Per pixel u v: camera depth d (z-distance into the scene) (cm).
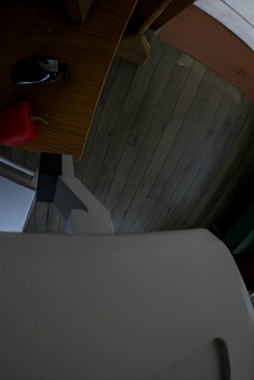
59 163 7.0
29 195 42.2
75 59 24.1
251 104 109.6
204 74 94.8
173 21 72.9
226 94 103.9
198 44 82.3
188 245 5.5
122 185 135.2
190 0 34.0
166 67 90.7
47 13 18.2
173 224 170.6
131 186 137.0
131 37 57.4
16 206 43.3
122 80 92.6
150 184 138.7
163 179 137.9
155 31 69.9
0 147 100.8
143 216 157.4
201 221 176.2
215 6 57.9
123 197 141.8
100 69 25.9
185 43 81.8
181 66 90.9
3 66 21.8
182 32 77.4
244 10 49.2
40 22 18.9
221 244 6.3
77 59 24.2
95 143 113.1
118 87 94.8
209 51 85.1
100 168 124.1
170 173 135.7
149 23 44.0
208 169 139.3
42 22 19.0
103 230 5.5
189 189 148.2
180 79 95.9
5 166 109.6
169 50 84.4
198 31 76.9
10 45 19.9
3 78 23.0
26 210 44.6
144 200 147.0
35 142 31.2
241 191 160.4
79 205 6.1
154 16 38.9
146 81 94.7
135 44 62.3
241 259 172.0
